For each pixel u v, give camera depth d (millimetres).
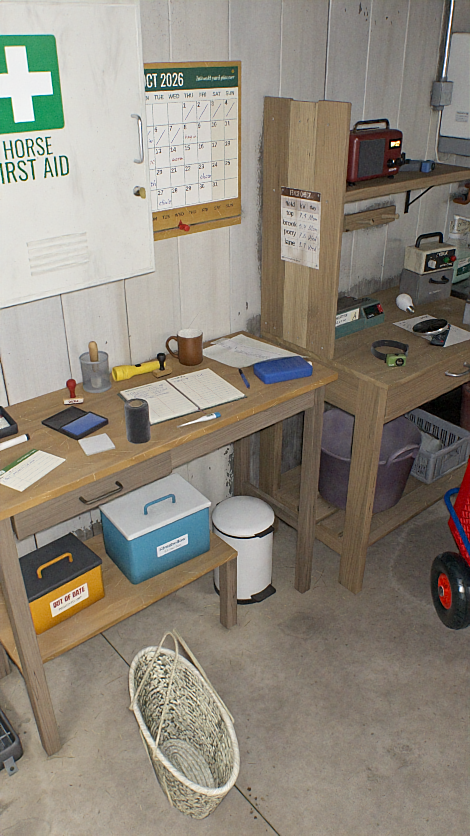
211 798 1549
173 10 1713
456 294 2701
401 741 1940
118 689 2103
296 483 2706
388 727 1982
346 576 2468
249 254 2218
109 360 2018
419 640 2274
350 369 2101
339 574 2497
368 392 2079
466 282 2811
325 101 1834
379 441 2150
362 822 1733
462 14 2437
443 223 2870
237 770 1564
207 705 1801
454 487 2679
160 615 2378
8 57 1303
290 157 2003
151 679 1902
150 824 1730
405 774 1850
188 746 1920
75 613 1935
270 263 2227
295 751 1915
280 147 2020
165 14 1704
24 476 1549
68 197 1502
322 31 2052
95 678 2139
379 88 2308
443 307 2583
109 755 1903
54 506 1551
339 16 2071
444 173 2332
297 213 2053
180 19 1736
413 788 1813
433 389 2249
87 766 1873
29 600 1791
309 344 2209
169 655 1875
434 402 3345
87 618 1926
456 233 2720
